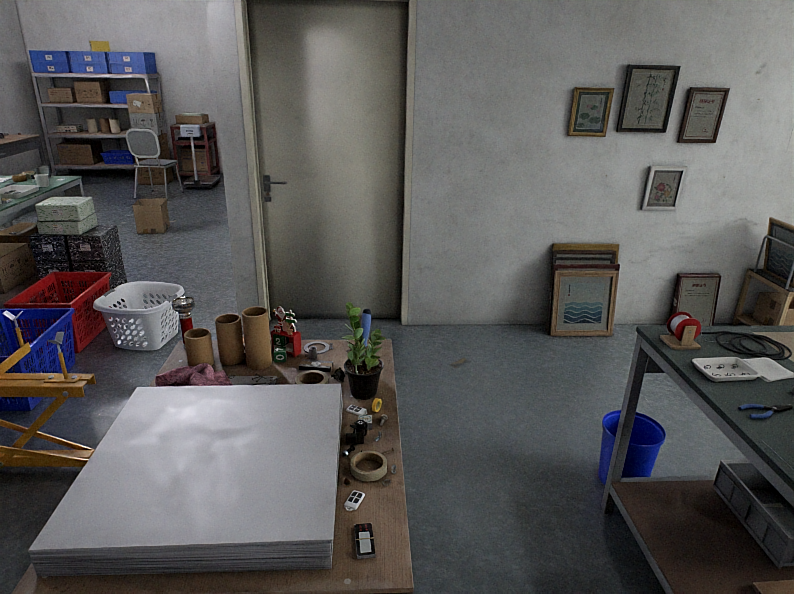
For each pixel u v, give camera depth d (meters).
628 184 3.689
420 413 3.005
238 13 3.177
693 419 3.001
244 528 1.164
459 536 2.230
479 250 3.819
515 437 2.828
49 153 8.352
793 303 4.020
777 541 1.903
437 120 3.469
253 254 3.749
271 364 1.948
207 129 8.826
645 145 3.594
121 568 1.139
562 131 3.533
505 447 2.753
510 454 2.704
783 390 1.666
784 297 3.611
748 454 1.461
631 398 2.132
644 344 2.012
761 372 1.752
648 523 2.086
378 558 1.198
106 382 3.226
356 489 1.390
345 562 1.187
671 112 3.520
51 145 8.800
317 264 3.902
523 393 3.207
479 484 2.508
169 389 1.644
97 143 8.607
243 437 1.443
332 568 1.172
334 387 1.672
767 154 3.657
